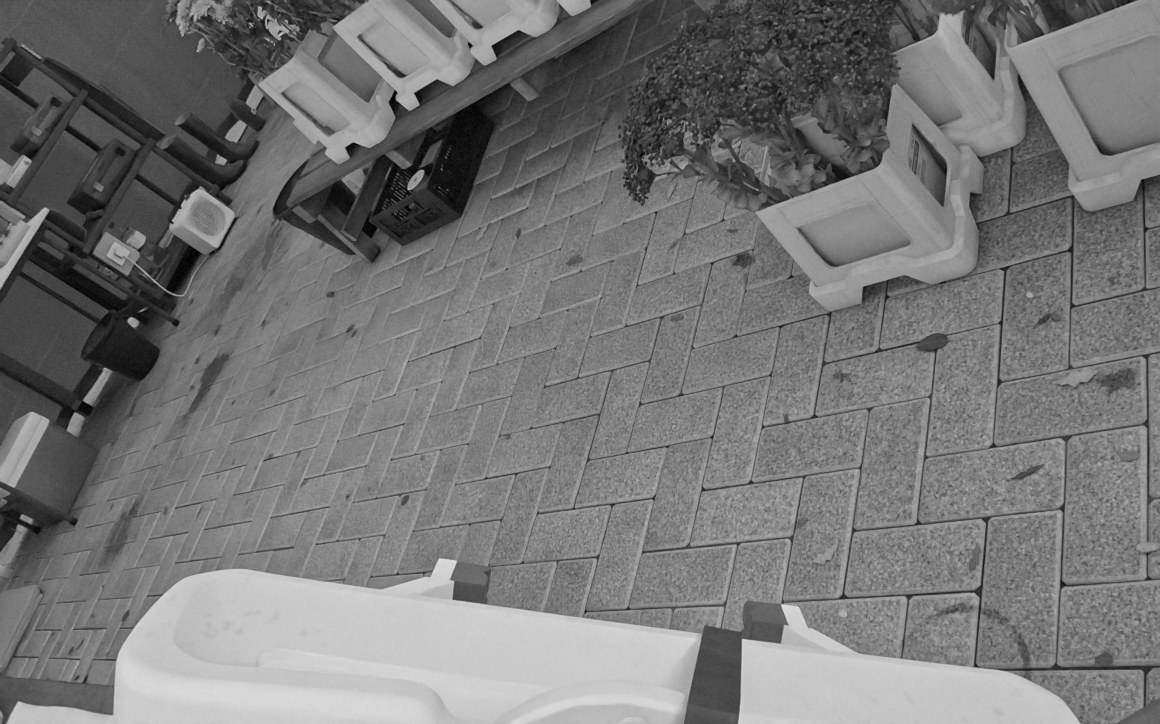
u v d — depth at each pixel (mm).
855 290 1864
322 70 2969
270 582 240
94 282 5409
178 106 5920
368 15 2787
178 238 5306
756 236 2218
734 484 1879
